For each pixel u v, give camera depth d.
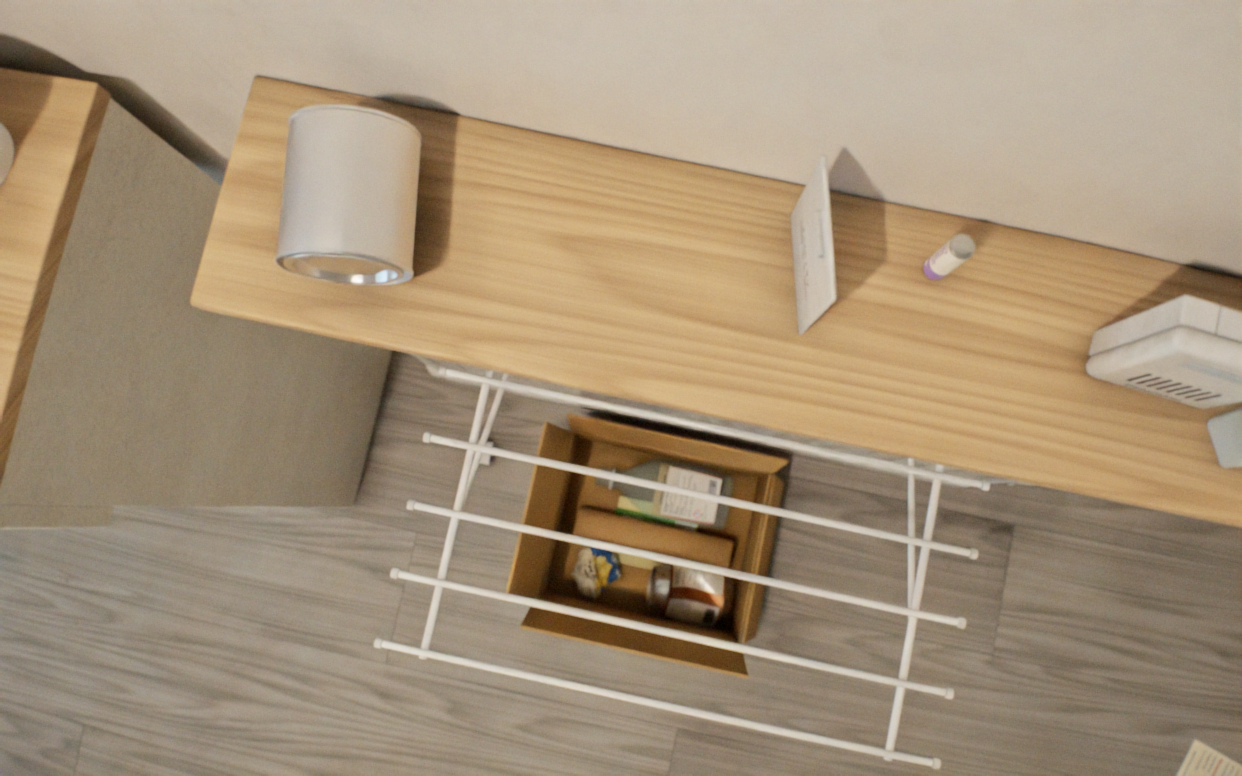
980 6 0.363
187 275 0.799
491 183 0.581
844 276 0.573
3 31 0.595
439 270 0.574
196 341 0.838
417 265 0.574
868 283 0.572
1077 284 0.572
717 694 1.371
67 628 1.385
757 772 1.357
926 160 0.512
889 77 0.433
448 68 0.525
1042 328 0.568
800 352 0.567
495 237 0.576
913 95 0.444
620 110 0.532
